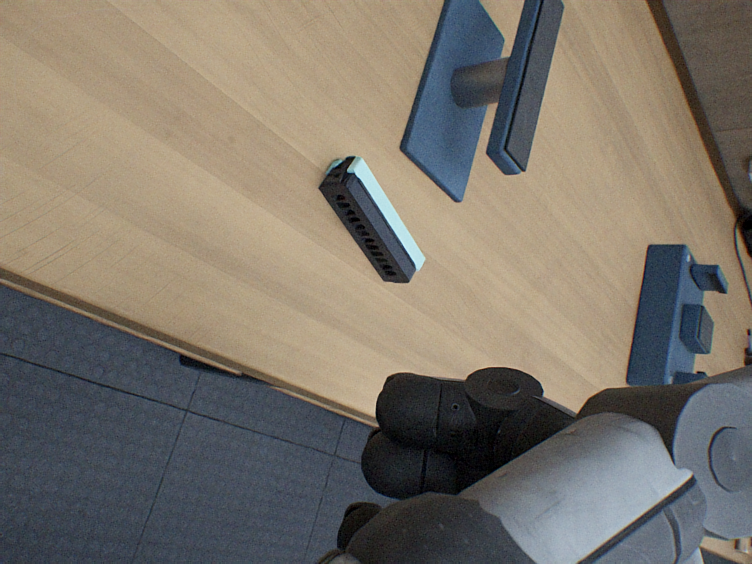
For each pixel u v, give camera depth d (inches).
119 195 11.40
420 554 3.77
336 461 67.39
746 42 36.31
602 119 28.80
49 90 10.42
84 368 46.46
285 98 14.33
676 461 4.48
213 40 12.82
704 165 43.08
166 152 12.09
